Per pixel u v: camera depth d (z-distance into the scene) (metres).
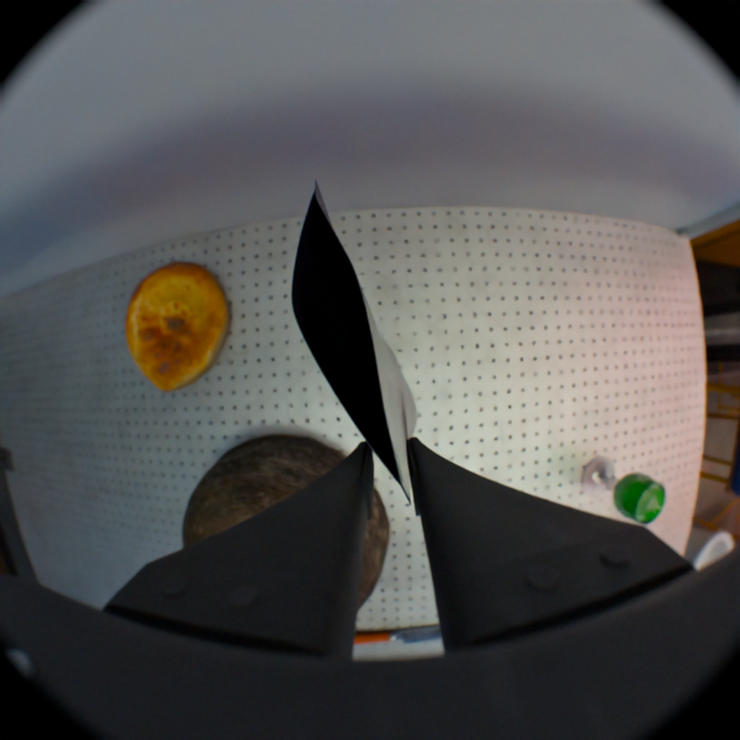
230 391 0.508
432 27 0.162
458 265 0.495
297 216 0.500
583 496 0.489
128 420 0.516
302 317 0.117
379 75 0.217
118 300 0.515
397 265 0.498
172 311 0.495
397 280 0.498
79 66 0.122
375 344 0.103
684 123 0.197
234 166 0.334
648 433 0.484
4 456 0.522
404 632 0.490
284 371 0.504
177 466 0.512
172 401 0.512
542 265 0.490
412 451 0.100
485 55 0.186
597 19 0.120
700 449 0.478
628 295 0.484
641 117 0.216
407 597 0.500
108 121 0.196
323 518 0.059
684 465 0.480
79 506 0.524
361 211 0.499
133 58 0.141
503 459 0.494
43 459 0.529
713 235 0.801
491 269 0.493
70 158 0.221
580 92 0.208
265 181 0.381
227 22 0.138
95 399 0.519
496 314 0.493
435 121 0.284
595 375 0.488
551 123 0.265
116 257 0.515
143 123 0.218
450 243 0.495
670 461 0.481
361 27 0.162
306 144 0.314
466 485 0.067
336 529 0.056
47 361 0.524
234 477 0.381
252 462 0.405
